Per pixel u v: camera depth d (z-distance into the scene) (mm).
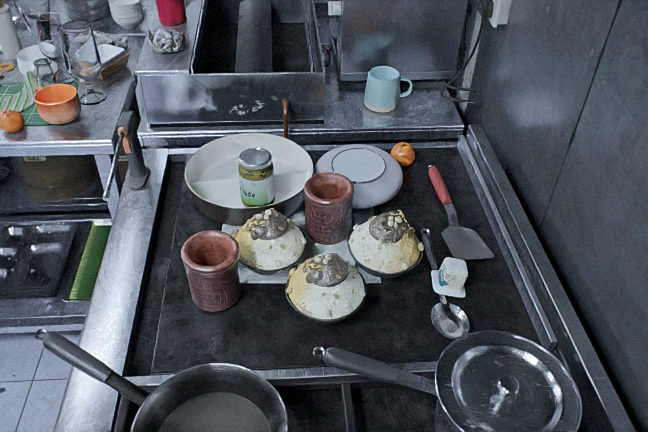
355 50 1640
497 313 1093
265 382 893
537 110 1306
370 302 1107
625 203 986
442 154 1471
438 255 1204
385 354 1020
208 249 1072
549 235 1268
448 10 1584
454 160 1453
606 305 1054
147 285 1159
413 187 1370
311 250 1207
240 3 1937
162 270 1190
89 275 2034
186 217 1277
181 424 882
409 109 1628
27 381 1969
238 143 1408
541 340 1041
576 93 1135
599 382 904
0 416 1873
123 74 1685
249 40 1699
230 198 1307
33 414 1880
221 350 1020
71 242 2120
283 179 1324
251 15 1829
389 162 1321
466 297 1121
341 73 1684
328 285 1008
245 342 1033
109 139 1439
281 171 1385
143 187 1350
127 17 1858
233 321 1068
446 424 824
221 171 1382
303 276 1036
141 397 876
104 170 1515
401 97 1676
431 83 1740
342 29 1599
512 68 1436
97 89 1619
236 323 1064
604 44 1031
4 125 1423
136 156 1332
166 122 1528
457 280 1102
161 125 1533
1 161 2549
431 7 1575
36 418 1870
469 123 1773
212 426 881
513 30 1423
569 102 1163
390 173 1294
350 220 1278
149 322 1091
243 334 1046
